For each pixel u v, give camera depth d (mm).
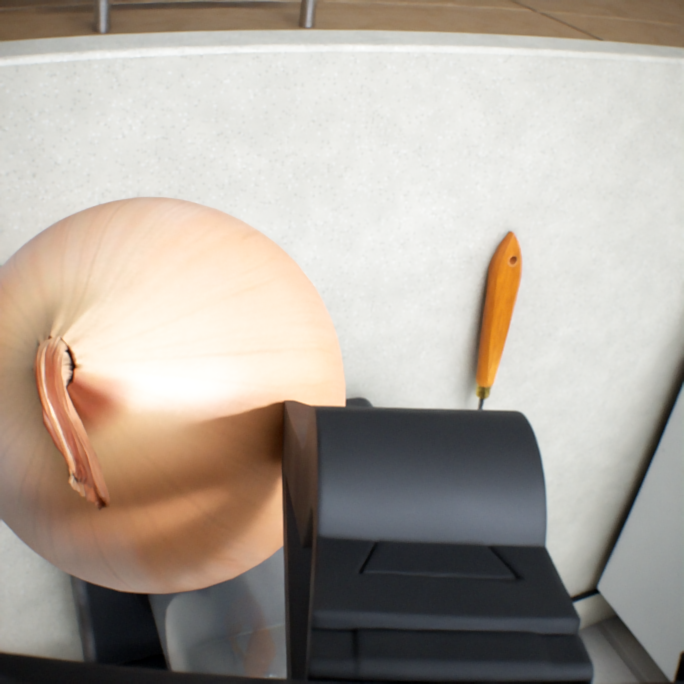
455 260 514
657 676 836
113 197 405
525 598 60
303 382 147
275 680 51
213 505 139
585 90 481
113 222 147
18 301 140
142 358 132
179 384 133
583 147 504
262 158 425
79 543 140
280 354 144
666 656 715
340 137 436
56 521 138
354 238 475
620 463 720
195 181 418
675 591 698
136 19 494
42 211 393
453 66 438
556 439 659
